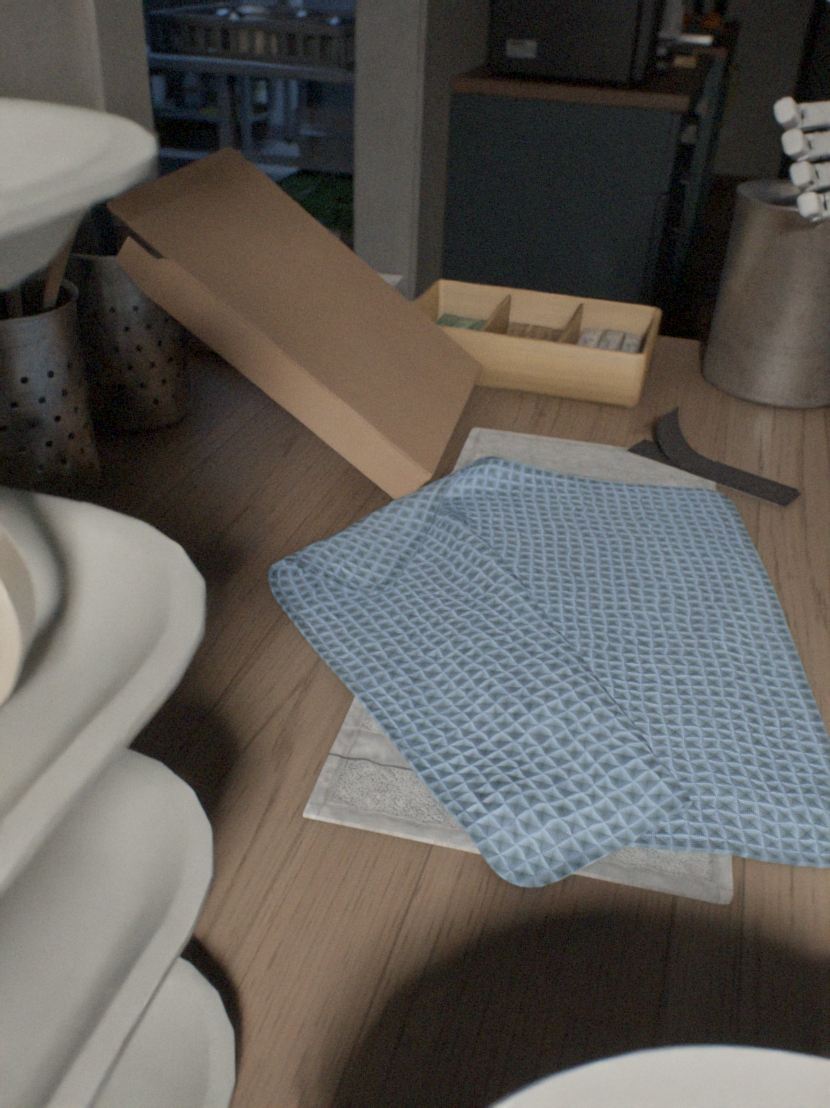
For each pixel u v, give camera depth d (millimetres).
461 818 405
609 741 436
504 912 379
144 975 229
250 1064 324
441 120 2222
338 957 359
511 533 607
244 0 5352
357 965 357
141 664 189
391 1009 343
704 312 3093
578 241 2256
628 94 2071
